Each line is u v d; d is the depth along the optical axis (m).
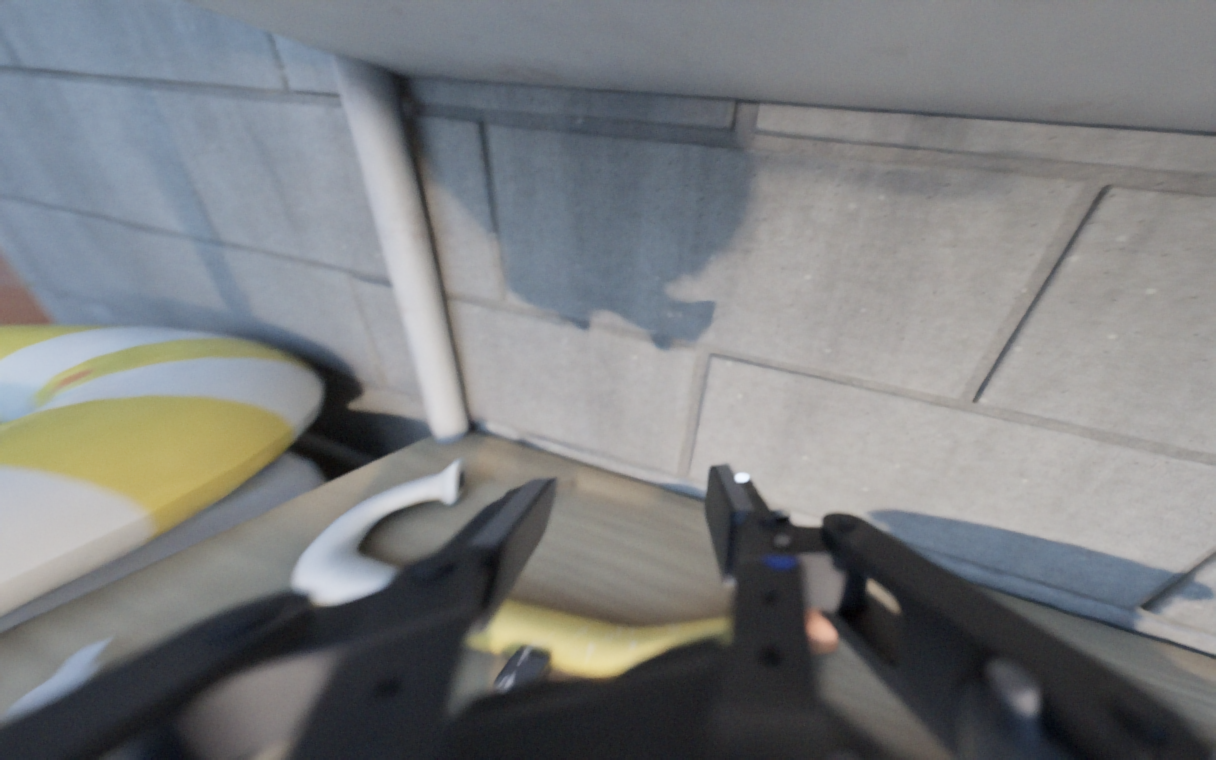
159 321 0.468
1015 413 0.219
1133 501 0.218
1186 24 0.087
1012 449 0.225
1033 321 0.192
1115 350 0.187
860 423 0.246
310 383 0.330
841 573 0.070
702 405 0.277
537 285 0.271
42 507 0.178
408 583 0.053
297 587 0.207
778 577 0.053
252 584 0.206
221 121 0.288
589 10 0.118
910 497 0.260
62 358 0.278
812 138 0.186
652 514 0.293
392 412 0.400
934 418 0.230
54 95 0.330
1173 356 0.181
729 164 0.201
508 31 0.142
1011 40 0.102
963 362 0.212
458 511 0.271
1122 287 0.175
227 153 0.301
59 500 0.183
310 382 0.331
